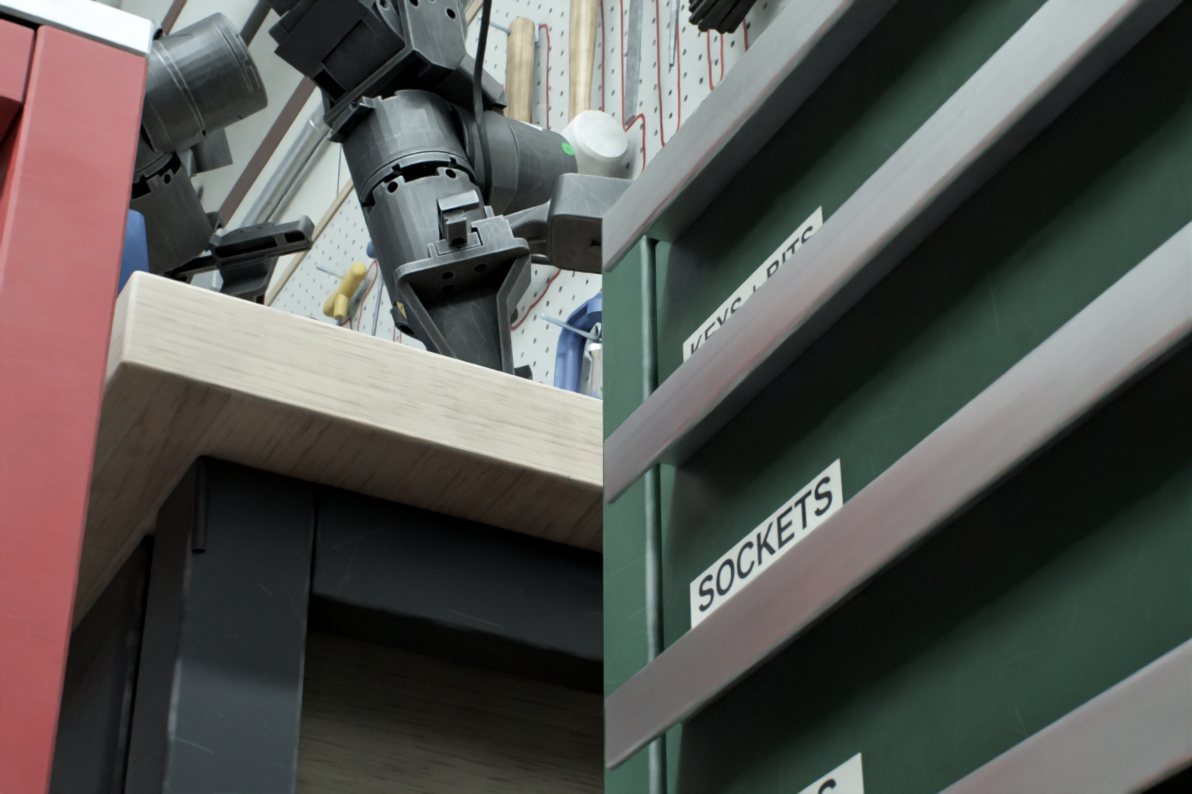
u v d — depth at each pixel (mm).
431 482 901
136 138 710
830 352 593
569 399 922
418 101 1108
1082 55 481
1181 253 430
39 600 616
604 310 728
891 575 538
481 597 909
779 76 607
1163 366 466
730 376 586
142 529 932
